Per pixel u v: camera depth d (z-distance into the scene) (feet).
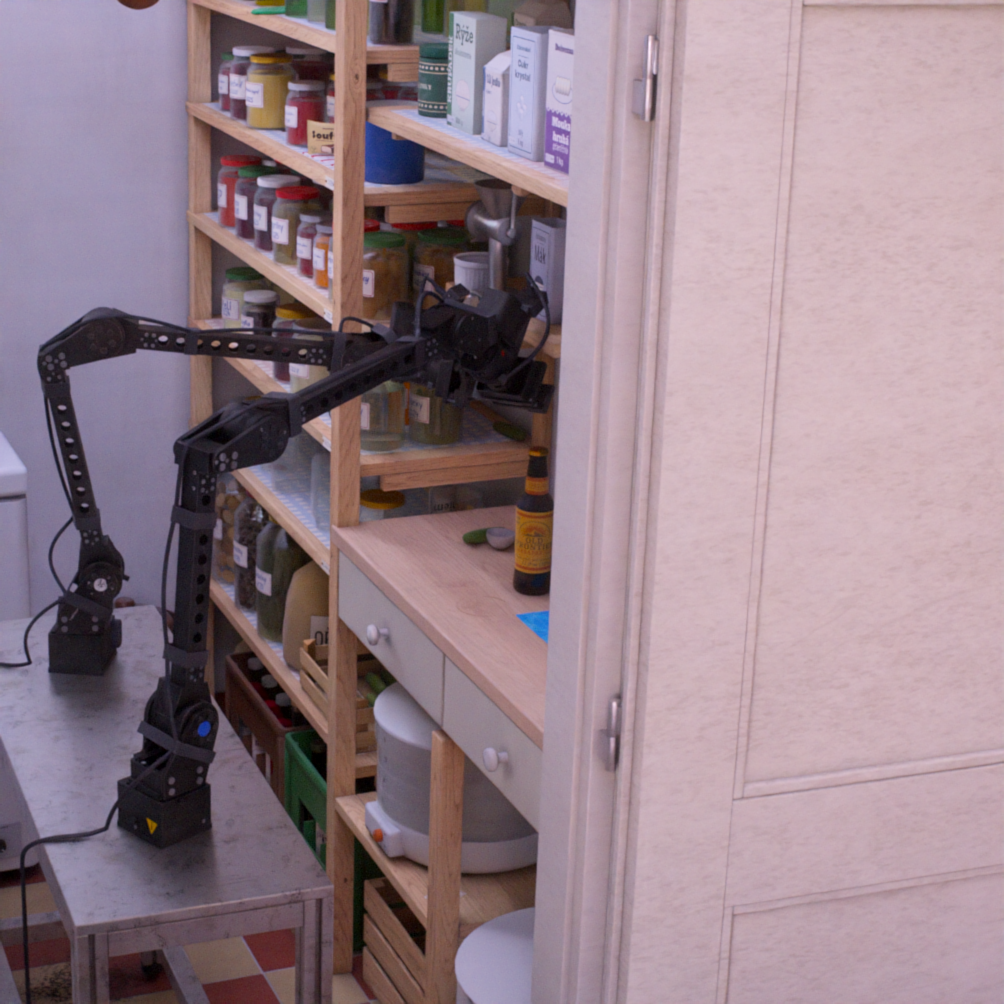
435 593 10.553
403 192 11.099
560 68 8.975
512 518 11.660
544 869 8.484
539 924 8.582
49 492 14.624
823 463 7.721
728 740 7.894
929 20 7.313
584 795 8.125
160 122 14.144
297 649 13.182
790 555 7.797
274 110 12.928
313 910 8.752
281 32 12.067
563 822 8.264
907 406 7.757
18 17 13.595
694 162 7.147
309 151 12.096
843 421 7.693
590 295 7.616
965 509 7.972
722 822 7.999
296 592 13.126
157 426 14.774
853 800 8.156
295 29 11.825
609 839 8.191
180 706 9.026
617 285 7.486
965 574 8.062
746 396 7.477
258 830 9.202
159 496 14.933
